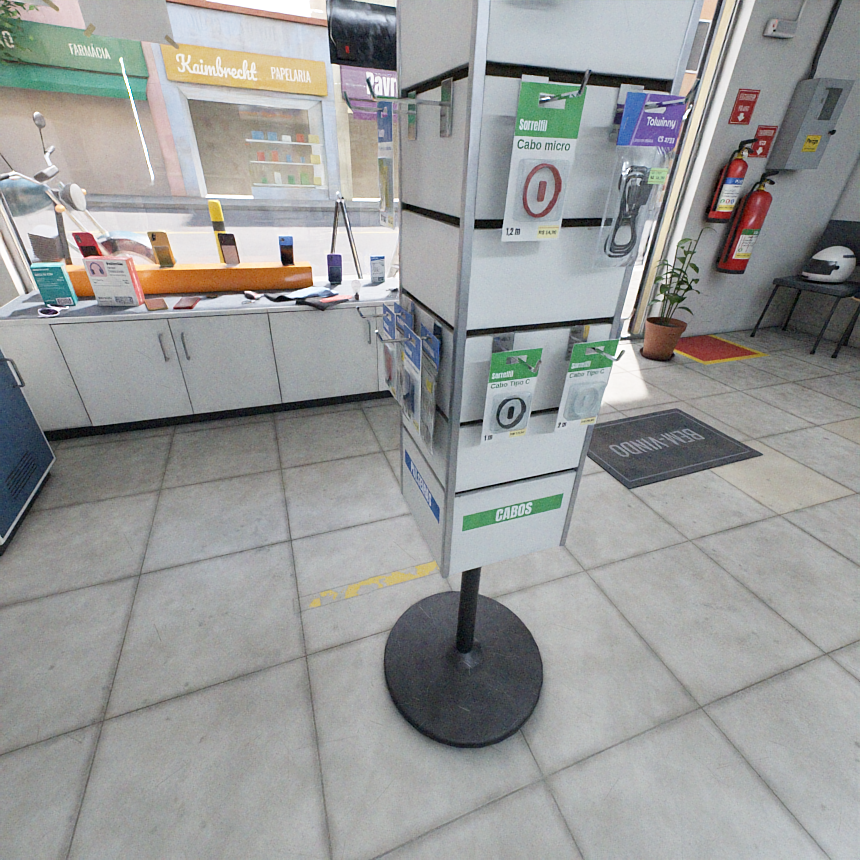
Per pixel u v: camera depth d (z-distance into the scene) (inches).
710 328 146.73
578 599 54.90
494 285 22.44
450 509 28.92
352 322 87.50
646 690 45.75
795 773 40.32
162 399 82.24
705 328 145.93
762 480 77.83
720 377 116.68
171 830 35.52
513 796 37.80
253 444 82.37
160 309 77.23
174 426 86.98
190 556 58.91
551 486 31.43
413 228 26.91
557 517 33.37
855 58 117.64
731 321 148.53
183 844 34.84
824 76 116.96
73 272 80.18
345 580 56.19
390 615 52.06
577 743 41.36
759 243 136.36
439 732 40.86
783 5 104.65
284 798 37.25
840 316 142.35
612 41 19.04
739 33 105.45
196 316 78.07
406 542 62.13
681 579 58.25
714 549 63.13
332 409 95.04
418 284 27.57
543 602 54.33
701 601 55.42
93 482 71.56
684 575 58.85
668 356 125.78
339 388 93.26
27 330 70.77
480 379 24.90
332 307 84.71
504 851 34.91
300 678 45.54
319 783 38.15
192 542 61.04
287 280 92.55
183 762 39.27
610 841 35.70
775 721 43.89
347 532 63.47
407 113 24.11
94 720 42.03
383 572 57.46
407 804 37.11
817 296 147.12
